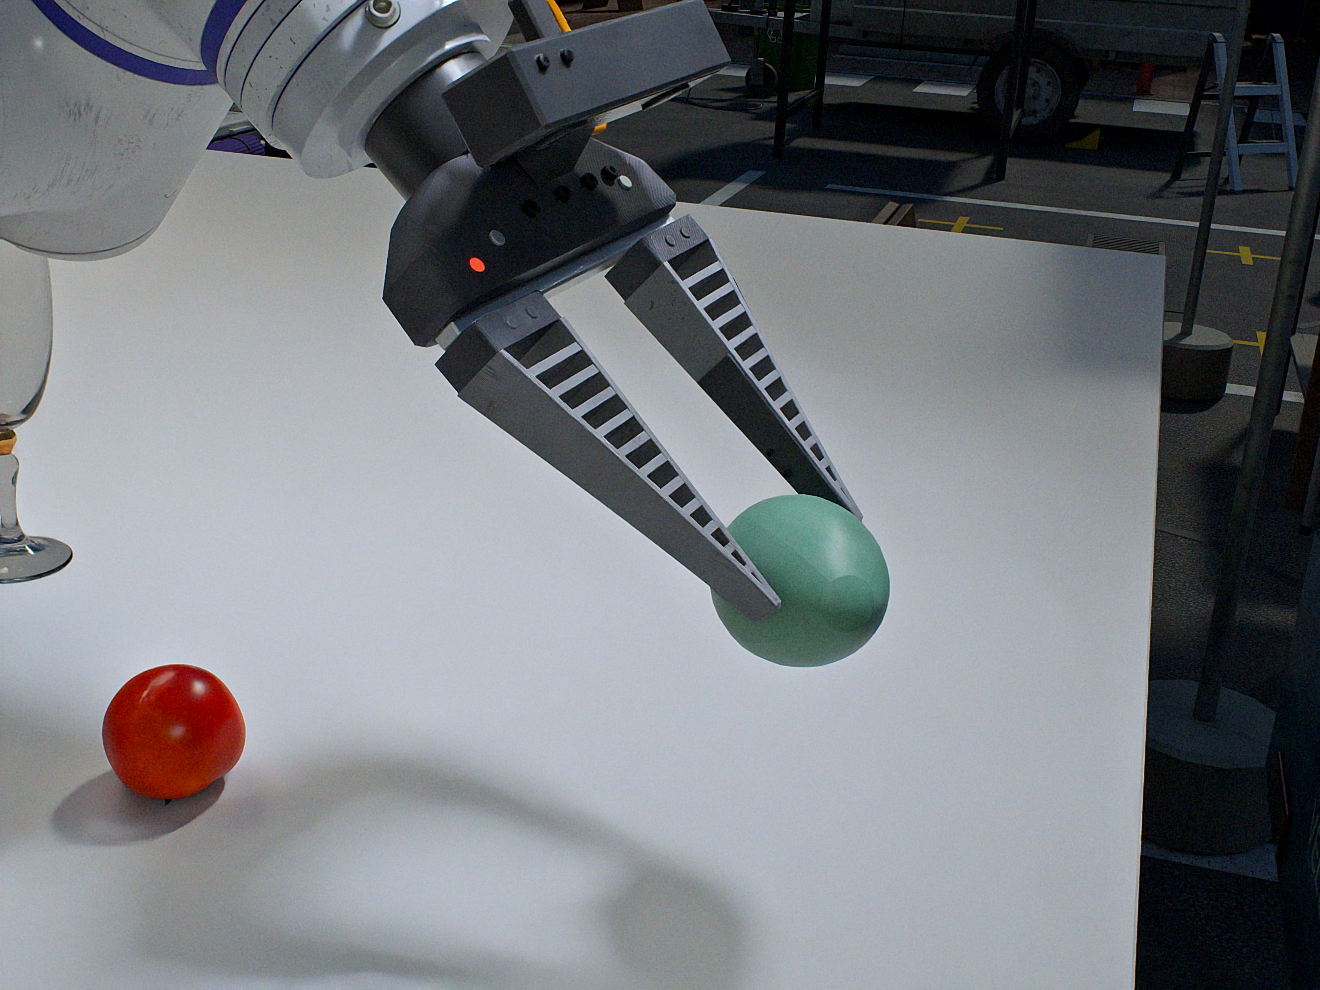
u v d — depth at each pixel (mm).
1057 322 1481
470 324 506
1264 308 5507
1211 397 4449
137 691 656
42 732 714
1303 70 13348
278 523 947
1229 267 6088
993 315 1492
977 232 6451
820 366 1308
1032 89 8652
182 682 659
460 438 1101
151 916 596
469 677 782
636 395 1211
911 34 9073
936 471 1090
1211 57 7660
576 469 516
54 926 588
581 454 512
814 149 8182
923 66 12100
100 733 715
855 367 1311
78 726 720
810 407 1206
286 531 937
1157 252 6300
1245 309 5480
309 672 778
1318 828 1245
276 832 651
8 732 712
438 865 636
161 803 666
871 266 1654
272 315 1364
